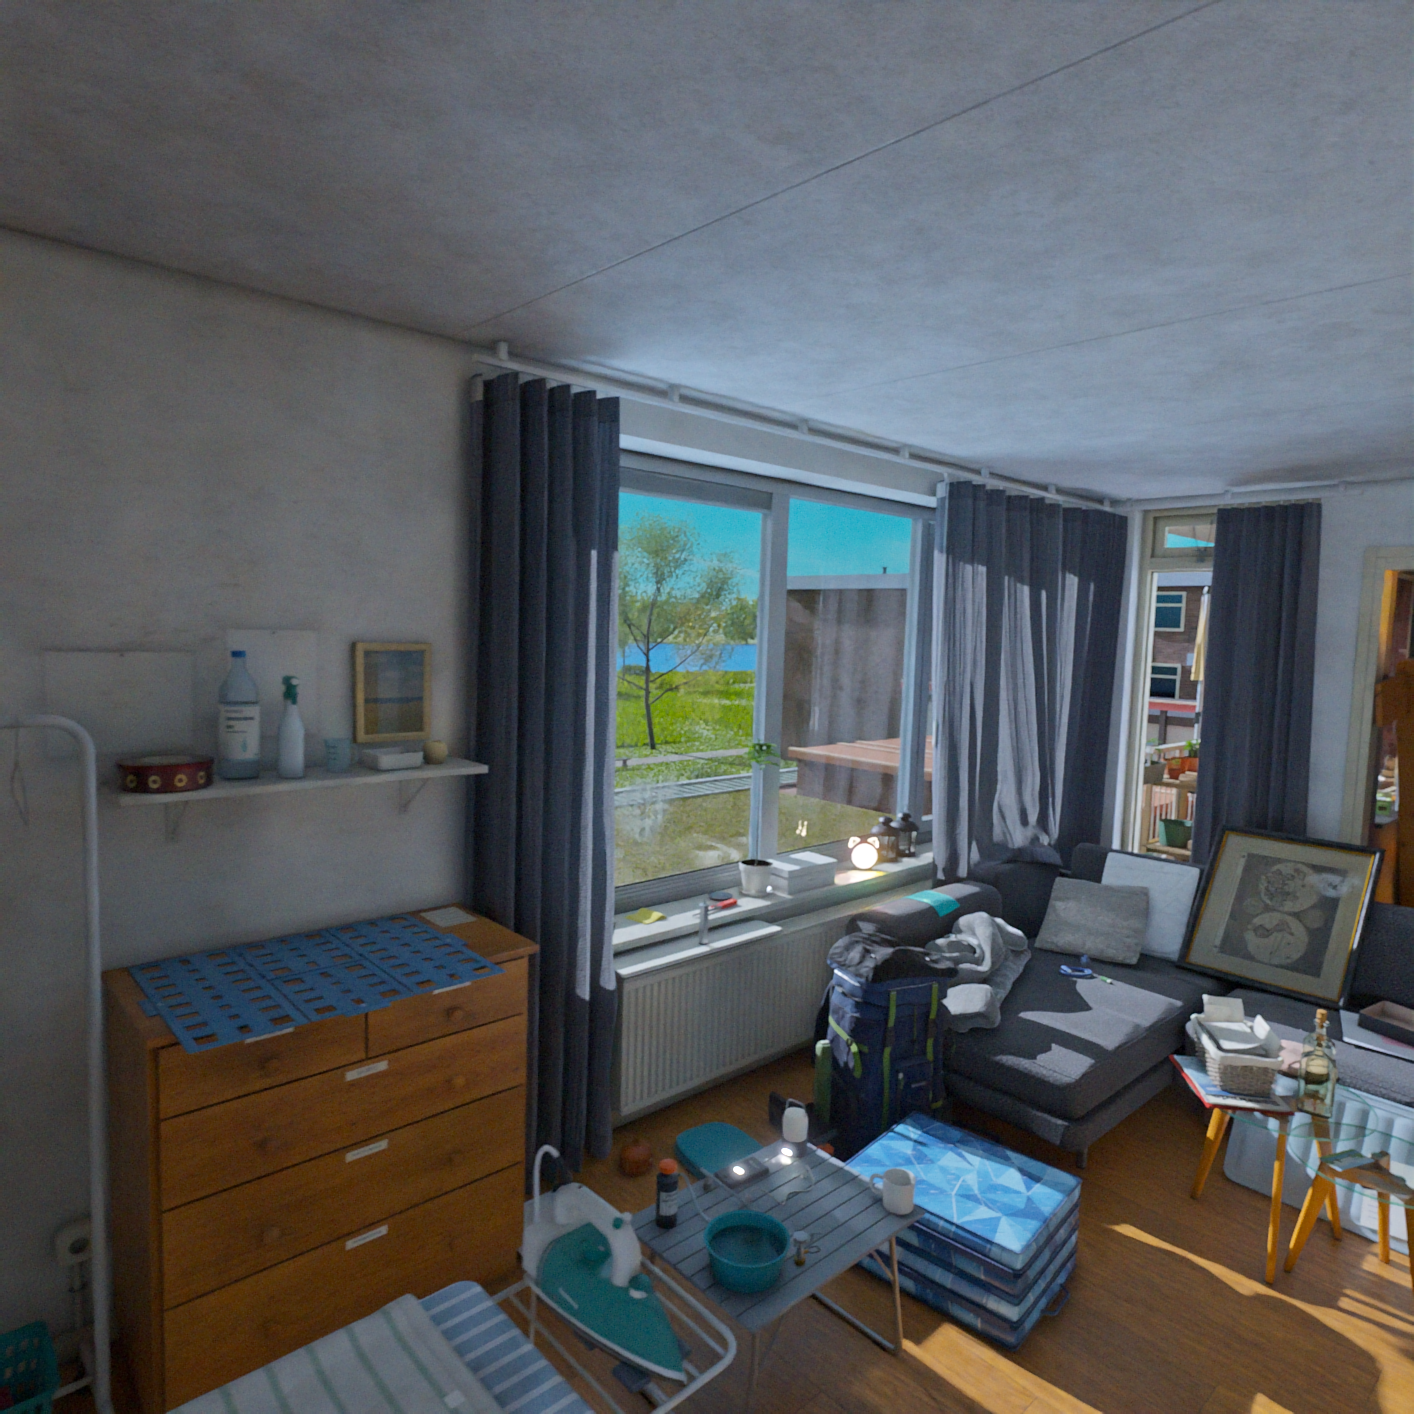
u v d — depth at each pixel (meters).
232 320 2.304
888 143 1.528
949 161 1.580
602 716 2.973
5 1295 2.153
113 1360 2.245
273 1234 2.063
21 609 2.067
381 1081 2.240
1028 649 4.695
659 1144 3.250
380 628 2.622
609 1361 2.290
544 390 2.705
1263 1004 3.585
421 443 2.658
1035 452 4.079
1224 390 2.970
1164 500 5.264
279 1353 2.127
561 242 1.972
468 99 1.438
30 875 2.119
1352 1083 3.056
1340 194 1.652
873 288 2.180
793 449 3.695
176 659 2.283
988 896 4.158
